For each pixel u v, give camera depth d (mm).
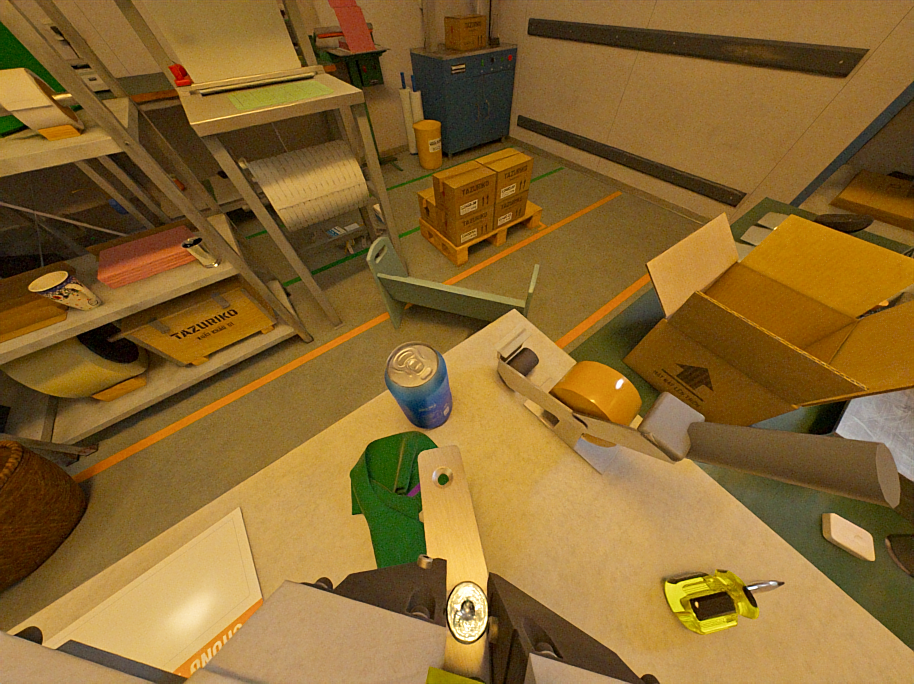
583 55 2041
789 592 244
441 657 54
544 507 285
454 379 377
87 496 1001
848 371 304
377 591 72
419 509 284
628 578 251
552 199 2230
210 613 241
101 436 1133
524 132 2784
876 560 330
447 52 2192
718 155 1732
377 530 265
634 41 1763
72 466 1064
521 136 2837
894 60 1157
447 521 138
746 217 781
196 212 815
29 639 50
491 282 1649
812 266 405
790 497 371
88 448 1099
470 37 2205
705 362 373
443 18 2365
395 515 273
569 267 1719
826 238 389
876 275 365
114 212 1802
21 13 501
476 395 362
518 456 316
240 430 1137
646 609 239
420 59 2298
